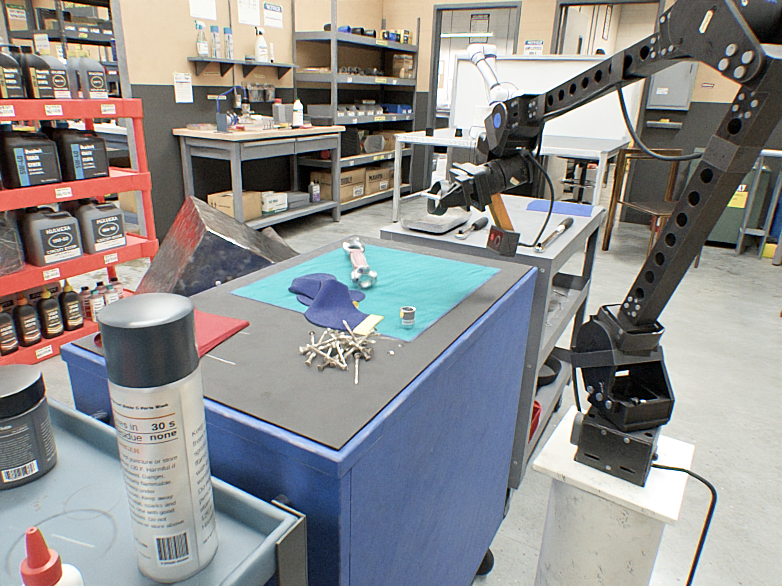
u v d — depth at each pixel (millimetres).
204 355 782
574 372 755
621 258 4450
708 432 2171
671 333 3069
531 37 5653
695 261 4249
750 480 1905
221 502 518
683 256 616
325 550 640
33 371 557
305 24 5242
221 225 1680
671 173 4498
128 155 5978
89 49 9048
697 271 4182
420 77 6368
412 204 6253
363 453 624
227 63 4411
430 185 6793
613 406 689
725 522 1712
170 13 3957
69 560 467
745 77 488
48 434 565
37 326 2531
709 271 4192
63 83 2473
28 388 531
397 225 1644
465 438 996
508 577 1493
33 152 2343
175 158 4246
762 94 501
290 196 4917
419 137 4932
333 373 745
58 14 5075
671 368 2673
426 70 6308
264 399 678
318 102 5653
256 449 649
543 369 2193
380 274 1142
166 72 4025
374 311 953
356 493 634
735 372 2655
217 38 4218
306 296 998
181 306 398
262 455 647
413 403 731
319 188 5522
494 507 1356
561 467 722
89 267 2649
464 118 6028
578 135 5489
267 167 5177
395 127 6711
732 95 4960
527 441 1585
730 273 4160
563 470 716
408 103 6536
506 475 1409
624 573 728
